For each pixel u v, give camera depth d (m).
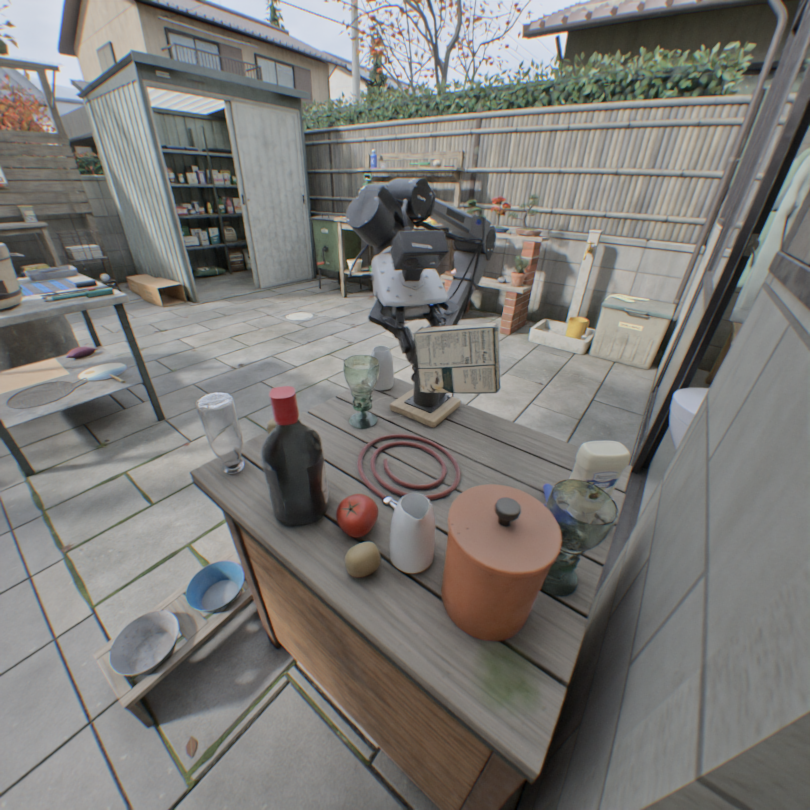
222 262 5.385
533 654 0.412
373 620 0.442
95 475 1.525
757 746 0.171
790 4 3.189
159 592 1.092
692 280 2.711
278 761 0.767
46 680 0.871
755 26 3.387
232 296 4.106
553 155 2.957
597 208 2.920
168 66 2.885
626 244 2.866
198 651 0.954
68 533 1.263
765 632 0.203
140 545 1.235
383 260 0.524
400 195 0.551
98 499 1.409
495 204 3.400
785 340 0.359
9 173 3.366
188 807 0.696
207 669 0.918
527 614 0.417
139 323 3.243
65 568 1.143
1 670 0.882
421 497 0.486
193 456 1.658
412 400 0.869
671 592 0.396
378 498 0.620
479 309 3.905
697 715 0.235
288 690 0.886
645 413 2.112
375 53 5.027
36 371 1.859
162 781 0.727
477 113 3.160
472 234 0.733
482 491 0.436
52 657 0.917
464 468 0.694
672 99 2.378
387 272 0.514
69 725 0.796
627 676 0.419
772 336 0.404
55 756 0.747
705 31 3.612
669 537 0.501
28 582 1.094
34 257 3.867
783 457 0.269
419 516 0.519
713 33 3.583
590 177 2.866
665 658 0.332
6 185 3.362
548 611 0.456
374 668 0.557
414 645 0.418
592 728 0.463
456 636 0.428
